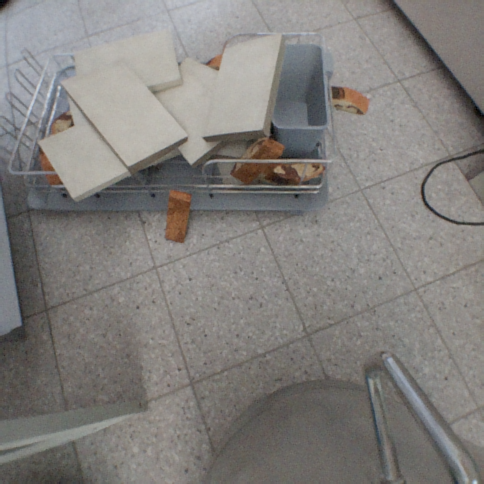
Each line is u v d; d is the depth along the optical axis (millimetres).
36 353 466
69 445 427
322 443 225
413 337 461
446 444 98
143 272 501
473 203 522
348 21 655
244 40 642
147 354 462
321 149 493
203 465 418
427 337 460
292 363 454
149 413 438
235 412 436
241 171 448
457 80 601
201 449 424
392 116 578
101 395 446
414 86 598
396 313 472
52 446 391
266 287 488
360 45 632
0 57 651
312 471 191
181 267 501
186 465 418
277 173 441
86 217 530
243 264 500
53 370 458
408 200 527
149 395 445
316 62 470
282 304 480
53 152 405
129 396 445
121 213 531
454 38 527
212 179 509
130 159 400
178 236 496
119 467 419
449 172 541
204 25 658
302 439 244
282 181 463
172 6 679
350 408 292
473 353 452
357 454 196
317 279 490
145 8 680
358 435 225
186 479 413
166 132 428
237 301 483
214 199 517
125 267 503
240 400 441
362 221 517
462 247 500
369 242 506
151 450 424
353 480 167
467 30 496
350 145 561
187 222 497
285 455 229
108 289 493
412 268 492
